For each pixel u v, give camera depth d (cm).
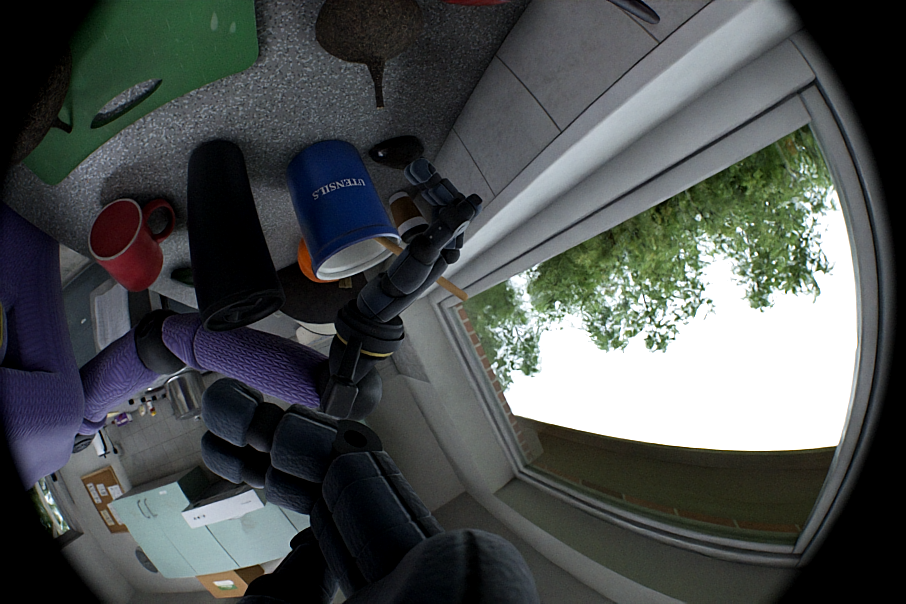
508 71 24.7
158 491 69.5
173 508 70.7
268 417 5.5
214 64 10.6
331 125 27.0
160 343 20.3
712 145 19.0
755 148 13.5
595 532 59.5
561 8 14.6
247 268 17.8
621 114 18.2
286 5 9.9
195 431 114.4
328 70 19.0
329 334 92.7
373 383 23.7
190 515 68.0
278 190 33.2
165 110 11.1
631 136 24.9
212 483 107.8
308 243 29.4
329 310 61.3
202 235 16.3
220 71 11.6
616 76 15.5
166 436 102.7
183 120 13.6
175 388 81.7
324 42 12.6
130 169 12.5
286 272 59.2
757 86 8.2
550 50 18.9
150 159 13.9
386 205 56.5
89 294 59.9
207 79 11.4
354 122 28.5
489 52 24.1
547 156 26.6
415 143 36.8
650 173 28.3
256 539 88.3
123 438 82.2
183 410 81.0
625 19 10.9
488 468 112.8
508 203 35.4
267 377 21.6
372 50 13.9
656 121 21.7
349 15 10.4
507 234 59.8
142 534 47.6
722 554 18.2
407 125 33.8
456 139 38.9
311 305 59.9
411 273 19.1
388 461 6.0
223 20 7.5
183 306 88.6
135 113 8.3
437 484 166.5
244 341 22.7
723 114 14.7
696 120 18.5
